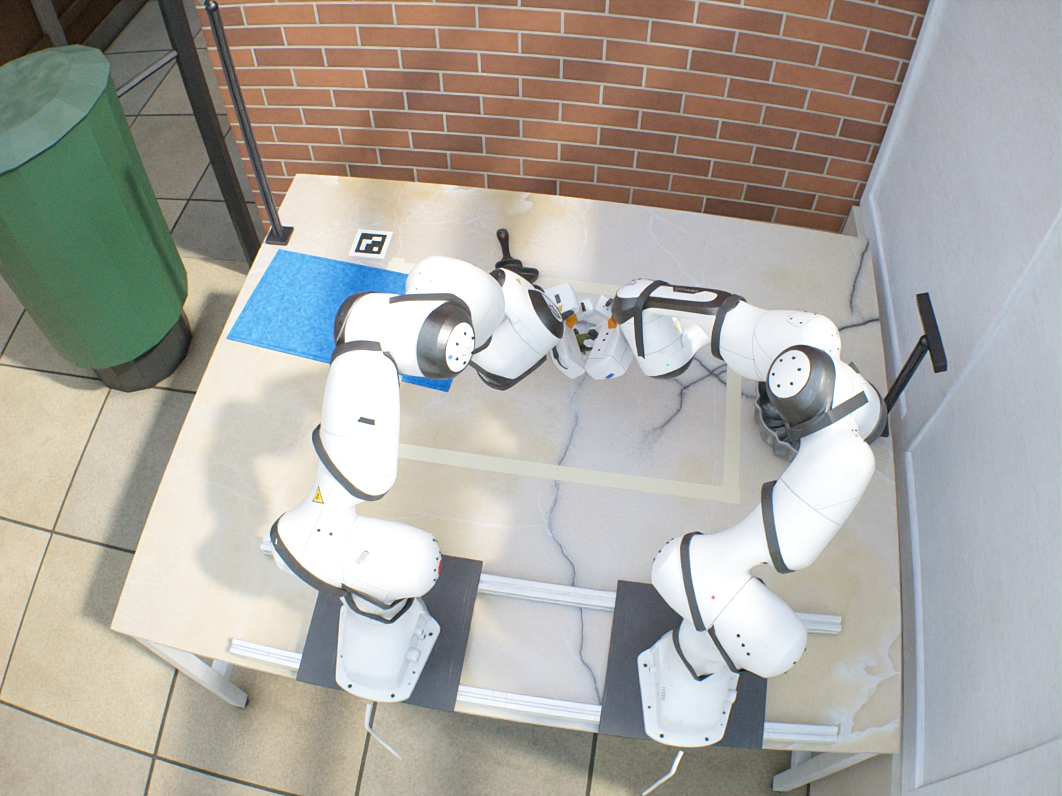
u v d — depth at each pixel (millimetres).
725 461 1684
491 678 1439
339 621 1459
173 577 1535
